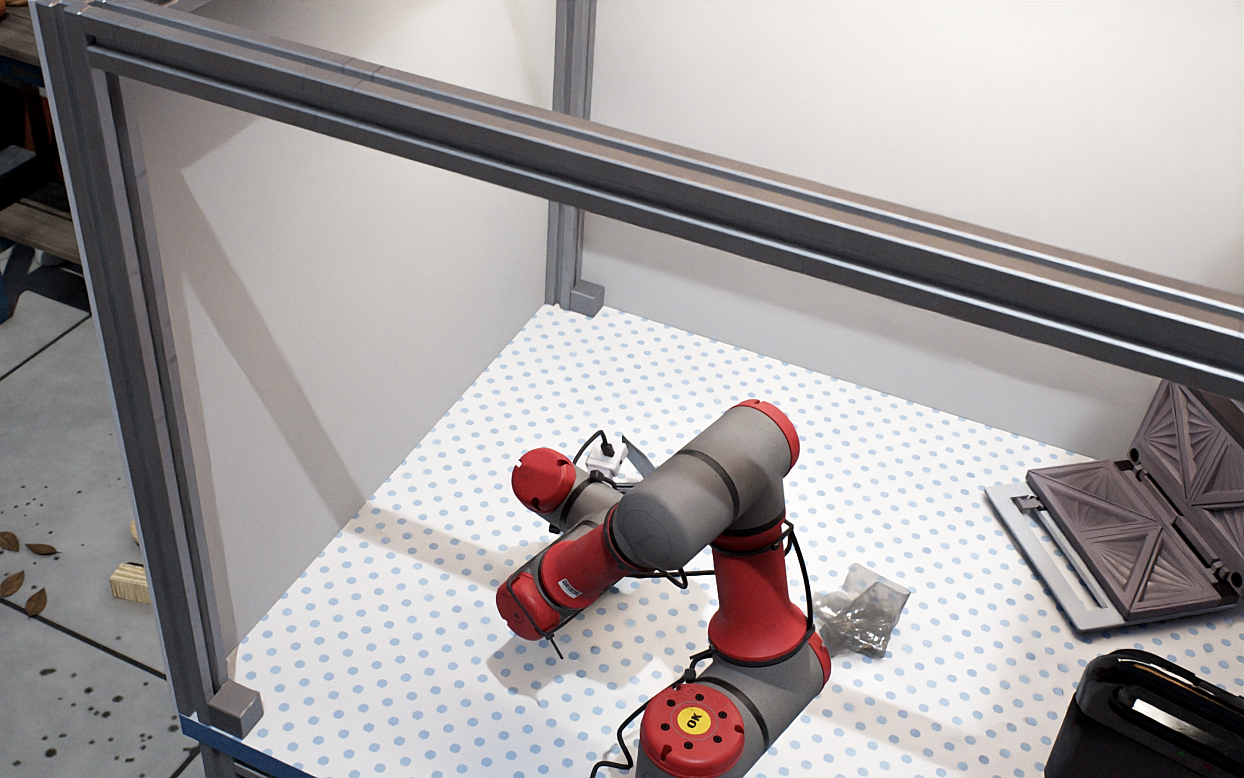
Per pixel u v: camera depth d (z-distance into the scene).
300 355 1.408
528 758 1.375
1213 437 1.592
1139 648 1.542
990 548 1.657
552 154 0.819
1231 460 1.569
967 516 1.701
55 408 2.919
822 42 1.653
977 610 1.574
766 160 1.773
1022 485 1.721
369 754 1.368
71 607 2.481
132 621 2.463
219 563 1.383
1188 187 1.559
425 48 1.458
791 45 1.673
